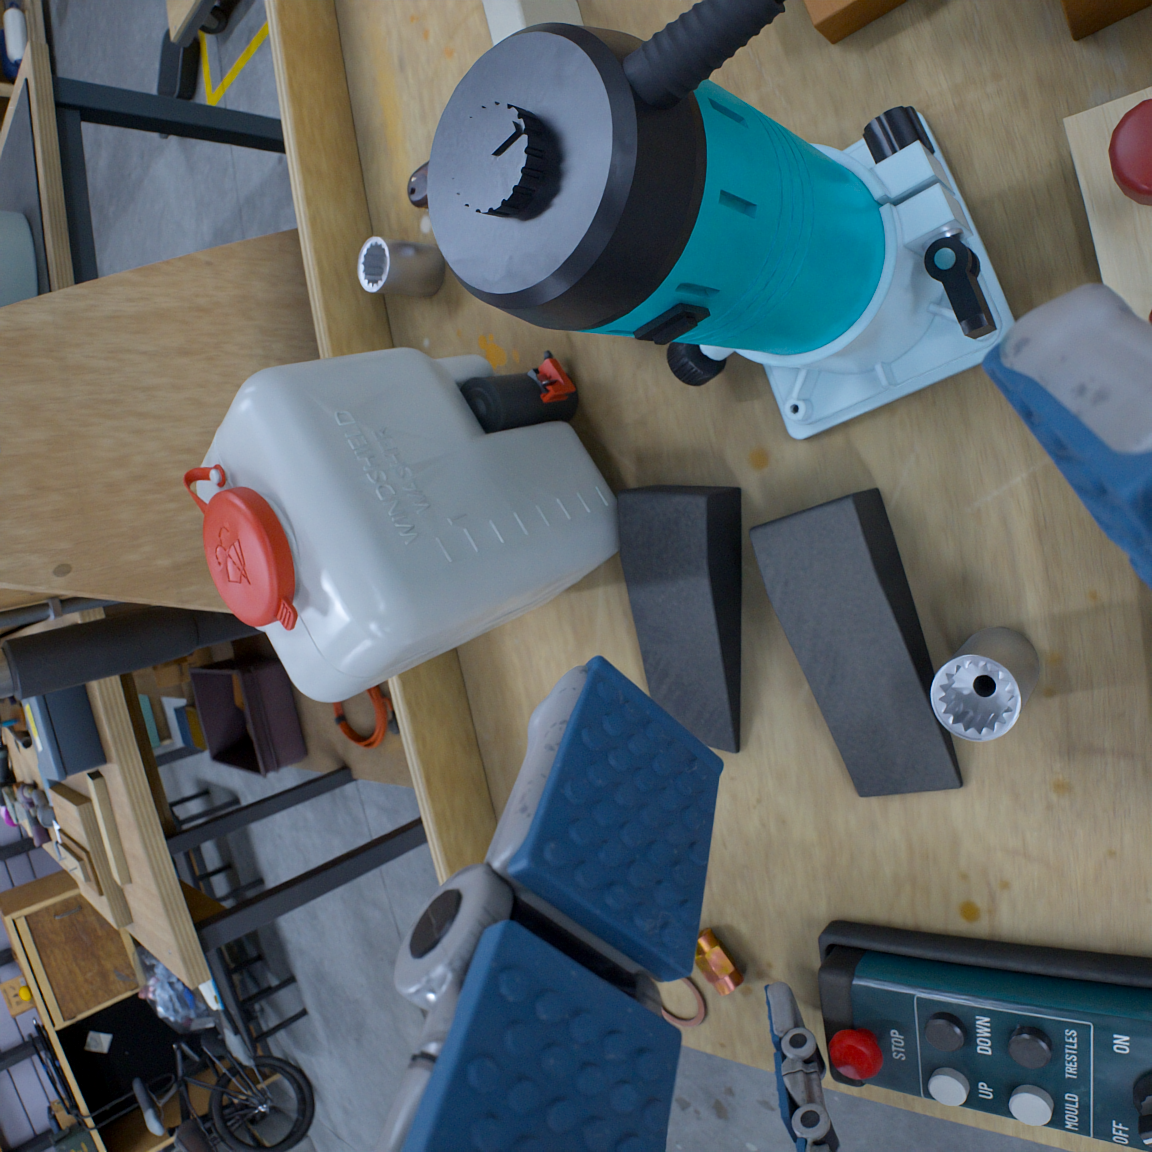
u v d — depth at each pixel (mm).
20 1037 3236
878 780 317
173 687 2674
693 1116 1658
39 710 954
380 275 433
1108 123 188
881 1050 307
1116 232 194
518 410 355
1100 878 266
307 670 293
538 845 74
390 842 1330
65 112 830
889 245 216
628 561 352
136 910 1131
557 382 364
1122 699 252
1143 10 201
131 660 482
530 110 137
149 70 2515
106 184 2967
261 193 2090
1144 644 244
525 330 406
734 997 402
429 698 478
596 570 407
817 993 365
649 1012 71
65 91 821
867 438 299
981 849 297
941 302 260
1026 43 226
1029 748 278
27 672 427
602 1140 58
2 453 342
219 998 2961
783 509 330
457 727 492
